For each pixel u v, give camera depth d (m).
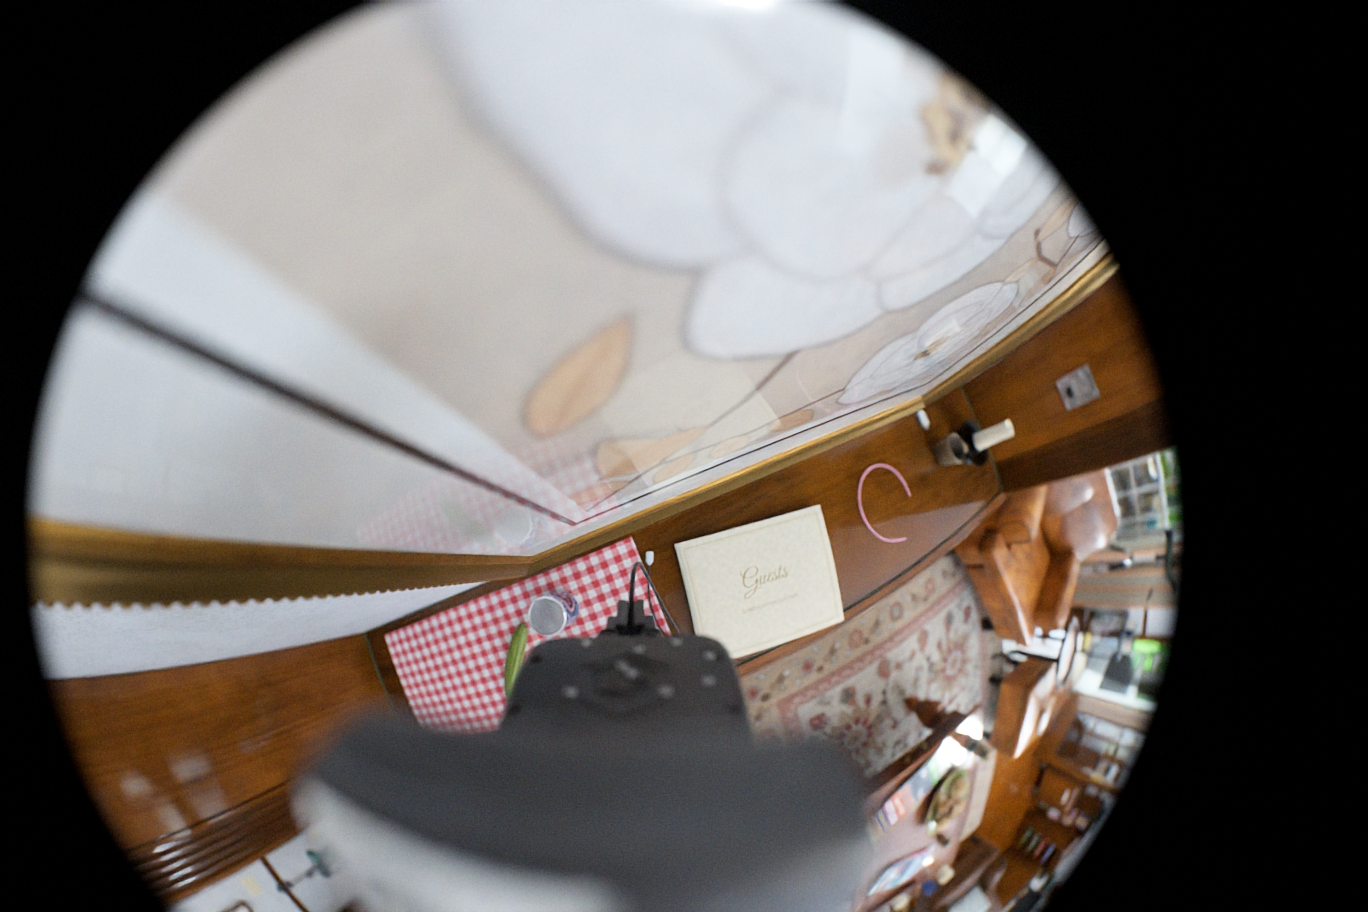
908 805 0.609
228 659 0.316
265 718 0.342
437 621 0.687
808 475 0.607
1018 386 0.319
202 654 0.221
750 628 0.576
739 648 0.576
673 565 0.634
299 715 0.426
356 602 0.364
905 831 0.602
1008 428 0.353
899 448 0.573
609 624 0.213
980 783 0.825
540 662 0.141
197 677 0.230
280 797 0.275
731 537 0.596
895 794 0.637
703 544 0.603
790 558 0.575
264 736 0.319
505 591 0.668
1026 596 0.648
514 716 0.107
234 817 0.154
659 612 0.621
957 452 0.497
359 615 0.466
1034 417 0.298
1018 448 0.389
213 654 0.251
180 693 0.179
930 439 0.556
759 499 0.619
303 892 0.641
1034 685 0.573
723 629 0.584
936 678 1.081
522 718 0.105
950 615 1.102
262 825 0.198
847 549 0.581
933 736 0.729
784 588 0.572
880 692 1.148
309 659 0.520
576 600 0.636
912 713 1.089
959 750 0.611
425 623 0.692
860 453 0.590
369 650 0.719
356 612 0.429
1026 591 0.649
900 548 0.558
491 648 0.663
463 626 0.677
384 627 0.721
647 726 0.097
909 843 0.578
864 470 0.586
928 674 1.097
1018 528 0.624
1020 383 0.308
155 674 0.139
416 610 0.710
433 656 0.683
